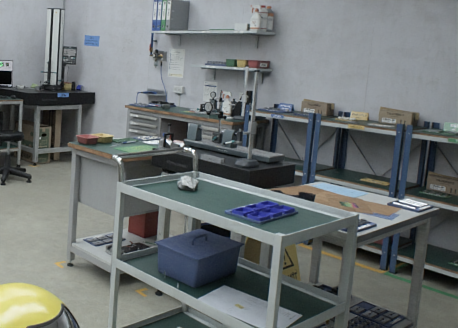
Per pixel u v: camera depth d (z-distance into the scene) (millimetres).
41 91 6394
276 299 1640
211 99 5140
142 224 3574
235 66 4845
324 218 1917
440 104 3731
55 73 6690
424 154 3788
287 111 4357
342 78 4269
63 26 6723
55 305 1371
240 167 2598
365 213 2264
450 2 3669
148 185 2277
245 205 2038
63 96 6424
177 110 5214
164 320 2452
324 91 4388
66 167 6374
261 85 4853
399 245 3733
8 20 6744
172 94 5714
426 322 2919
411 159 3885
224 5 5155
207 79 5338
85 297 3019
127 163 3034
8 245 3759
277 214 1892
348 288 1921
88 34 6829
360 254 3920
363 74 4139
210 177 2419
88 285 3177
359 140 4175
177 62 5646
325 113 4226
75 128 6735
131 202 3153
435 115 3756
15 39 6836
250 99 4731
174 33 5439
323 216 1942
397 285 3395
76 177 3381
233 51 5085
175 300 3036
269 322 1656
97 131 6731
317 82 4434
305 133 4528
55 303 1381
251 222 1828
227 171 2630
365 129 3712
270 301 1651
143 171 3181
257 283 2107
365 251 3989
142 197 2091
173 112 5010
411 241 3850
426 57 3793
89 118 6853
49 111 6848
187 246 2127
